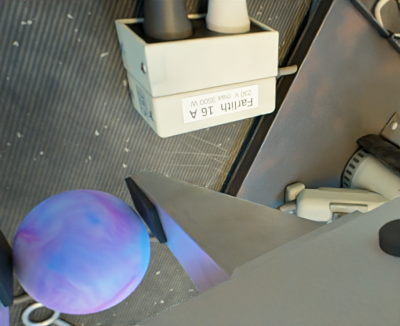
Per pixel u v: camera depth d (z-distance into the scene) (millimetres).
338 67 462
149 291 481
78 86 317
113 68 327
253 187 477
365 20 450
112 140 357
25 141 314
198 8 344
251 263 65
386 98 549
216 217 92
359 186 549
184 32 299
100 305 114
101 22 304
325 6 394
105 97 334
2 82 286
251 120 443
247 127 444
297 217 86
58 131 325
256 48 326
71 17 291
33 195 339
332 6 390
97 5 297
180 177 423
